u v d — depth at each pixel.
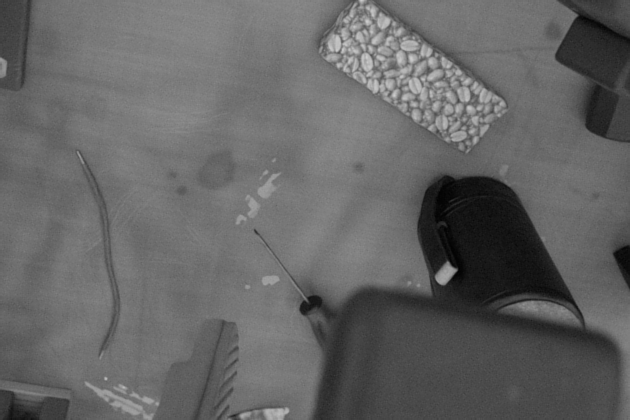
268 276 0.574
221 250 0.560
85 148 0.515
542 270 0.449
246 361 0.613
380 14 0.467
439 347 0.063
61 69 0.487
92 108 0.501
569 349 0.063
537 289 0.431
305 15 0.479
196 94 0.501
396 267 0.576
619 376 0.064
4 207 0.533
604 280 0.594
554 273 0.455
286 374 0.622
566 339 0.064
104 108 0.502
